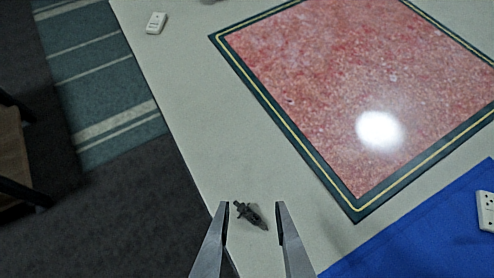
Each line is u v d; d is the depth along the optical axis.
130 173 1.131
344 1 0.516
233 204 0.318
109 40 1.501
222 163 0.360
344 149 0.365
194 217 1.045
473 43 0.470
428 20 0.493
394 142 0.370
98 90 1.333
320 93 0.410
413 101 0.404
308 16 0.495
